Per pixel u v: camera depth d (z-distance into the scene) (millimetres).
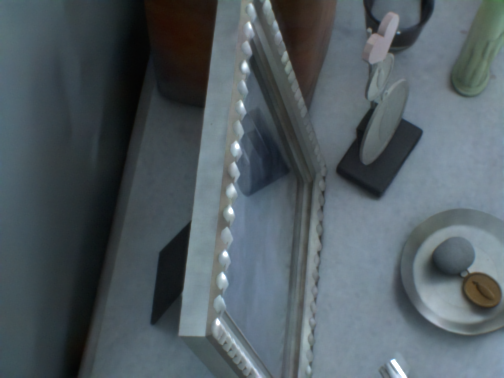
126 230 642
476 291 621
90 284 698
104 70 643
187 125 667
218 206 434
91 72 609
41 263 561
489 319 617
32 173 517
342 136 665
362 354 615
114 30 653
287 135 579
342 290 629
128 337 618
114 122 697
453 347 617
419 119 670
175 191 651
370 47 548
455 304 623
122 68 696
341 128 667
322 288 630
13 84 463
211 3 565
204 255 427
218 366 452
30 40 478
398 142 655
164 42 611
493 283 622
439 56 686
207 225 432
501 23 609
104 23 623
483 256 634
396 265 635
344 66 683
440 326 609
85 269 675
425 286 626
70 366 673
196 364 612
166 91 664
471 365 613
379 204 649
